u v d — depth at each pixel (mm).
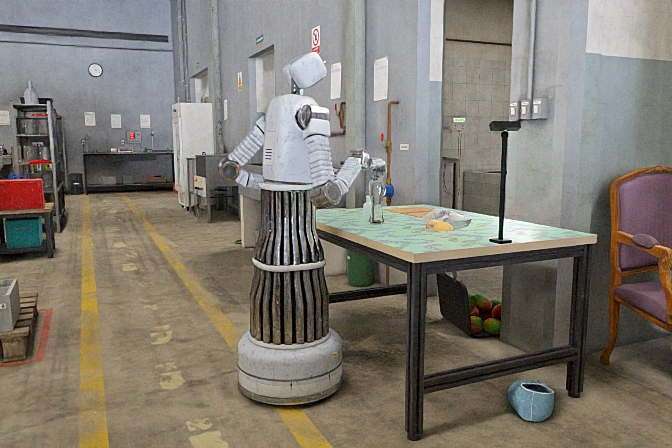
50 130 6657
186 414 2254
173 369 2703
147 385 2526
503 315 3037
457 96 6777
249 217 5777
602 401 2348
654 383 2520
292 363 2250
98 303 3823
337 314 3552
